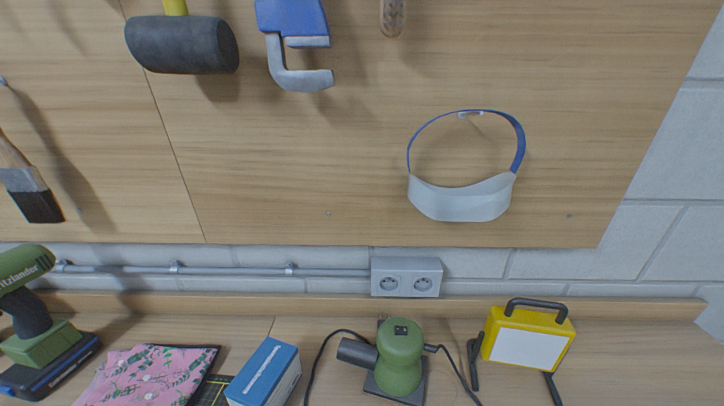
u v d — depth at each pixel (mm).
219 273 572
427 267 536
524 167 427
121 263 587
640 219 517
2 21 339
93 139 413
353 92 376
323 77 312
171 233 498
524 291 614
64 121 400
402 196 455
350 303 609
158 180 446
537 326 428
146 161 430
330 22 336
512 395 481
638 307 605
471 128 398
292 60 358
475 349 499
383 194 454
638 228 527
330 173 436
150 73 367
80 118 398
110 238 506
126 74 368
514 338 444
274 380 418
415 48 349
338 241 503
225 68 306
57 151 423
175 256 576
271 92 377
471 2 325
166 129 404
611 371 521
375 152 418
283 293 616
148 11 333
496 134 402
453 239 497
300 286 615
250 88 375
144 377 484
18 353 449
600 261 569
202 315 633
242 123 399
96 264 590
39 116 397
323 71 309
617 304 601
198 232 496
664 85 367
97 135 410
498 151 415
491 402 470
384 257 564
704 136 438
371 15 332
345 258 573
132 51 288
